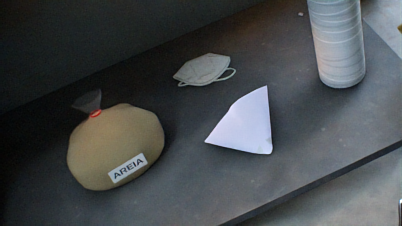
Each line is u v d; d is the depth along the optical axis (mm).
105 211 1223
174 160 1282
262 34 1521
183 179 1240
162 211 1192
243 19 1583
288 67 1412
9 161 1394
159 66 1520
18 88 1559
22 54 1496
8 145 1436
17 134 1457
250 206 1156
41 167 1356
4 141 1450
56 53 1536
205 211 1170
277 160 1222
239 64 1457
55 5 1443
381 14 1757
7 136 1461
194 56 1517
